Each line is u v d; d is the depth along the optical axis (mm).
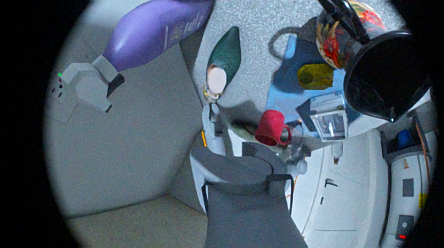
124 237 102
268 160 94
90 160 97
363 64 80
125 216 160
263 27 138
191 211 432
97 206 101
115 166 165
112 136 148
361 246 338
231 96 363
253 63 217
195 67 292
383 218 421
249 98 335
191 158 101
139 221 183
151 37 78
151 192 339
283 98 273
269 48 171
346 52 50
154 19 63
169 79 261
